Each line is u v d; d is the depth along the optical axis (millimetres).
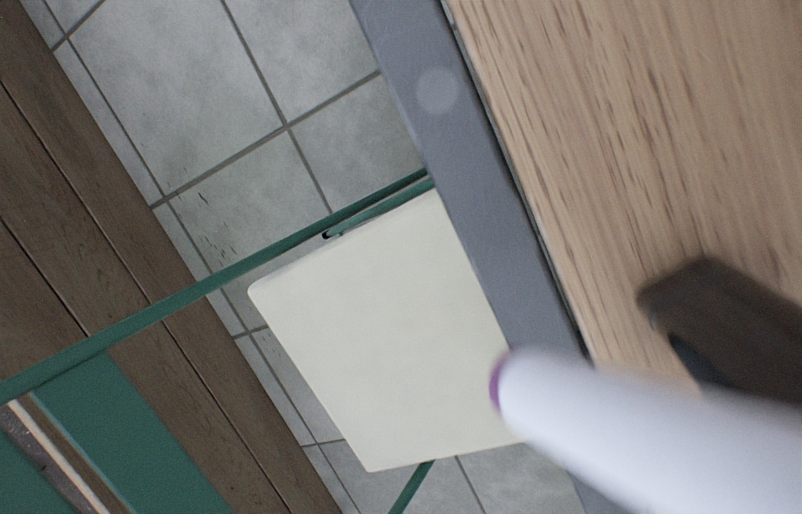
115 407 317
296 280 451
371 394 486
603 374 56
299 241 472
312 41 819
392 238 399
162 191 1069
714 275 105
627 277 126
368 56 801
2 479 266
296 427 1280
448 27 114
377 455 523
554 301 135
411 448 502
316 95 859
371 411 496
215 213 1048
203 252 1109
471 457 1132
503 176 124
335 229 865
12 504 267
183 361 1030
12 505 267
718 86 102
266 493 1123
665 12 99
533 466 1084
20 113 878
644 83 106
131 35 921
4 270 758
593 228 123
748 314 87
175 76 930
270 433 1210
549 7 105
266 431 1199
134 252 1010
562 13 105
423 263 401
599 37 105
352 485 1315
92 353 312
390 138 852
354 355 470
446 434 478
